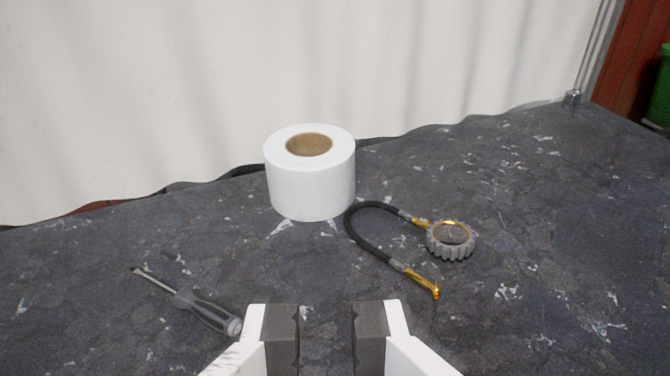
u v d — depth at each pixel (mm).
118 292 586
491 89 945
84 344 521
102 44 622
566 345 505
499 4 833
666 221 676
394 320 115
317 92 795
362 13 744
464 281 587
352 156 673
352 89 834
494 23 856
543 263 611
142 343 521
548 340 511
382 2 733
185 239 669
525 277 591
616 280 583
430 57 850
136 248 655
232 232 679
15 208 684
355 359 117
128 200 973
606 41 941
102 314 557
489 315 542
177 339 524
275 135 717
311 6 705
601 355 494
